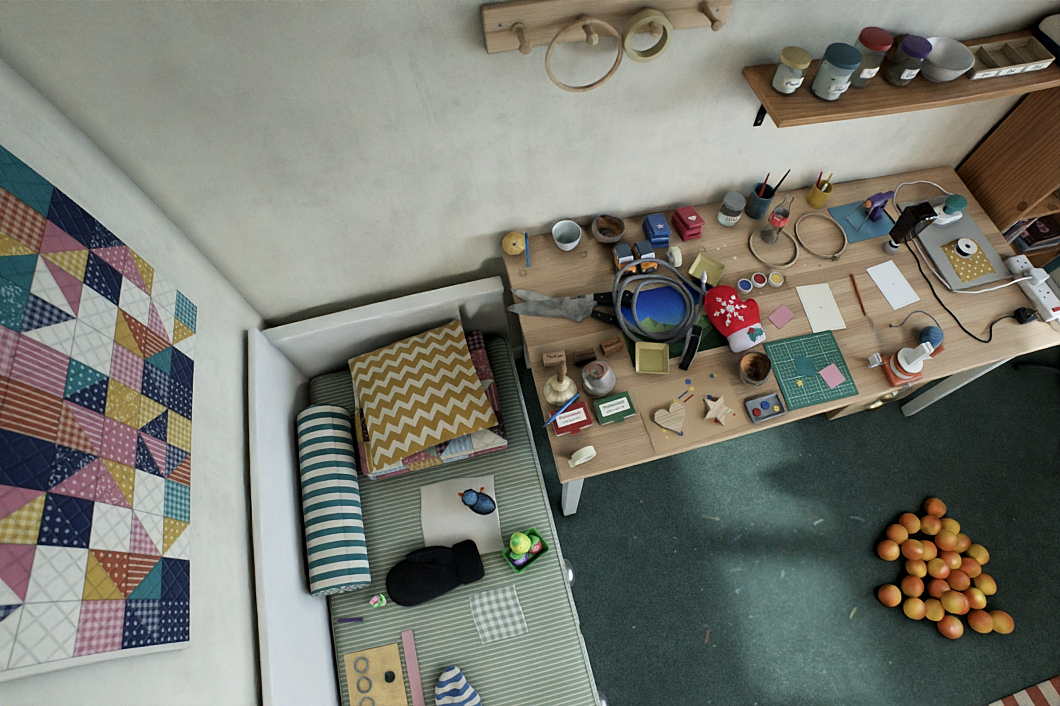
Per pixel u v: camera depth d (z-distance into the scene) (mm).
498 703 1289
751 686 1687
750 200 1519
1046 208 1592
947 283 1472
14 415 634
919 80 1141
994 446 2045
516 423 1603
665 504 1943
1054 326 1430
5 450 614
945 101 1118
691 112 1233
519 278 1456
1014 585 1822
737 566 1853
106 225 870
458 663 1327
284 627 1131
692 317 1401
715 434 1281
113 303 848
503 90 1055
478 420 1416
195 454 1025
